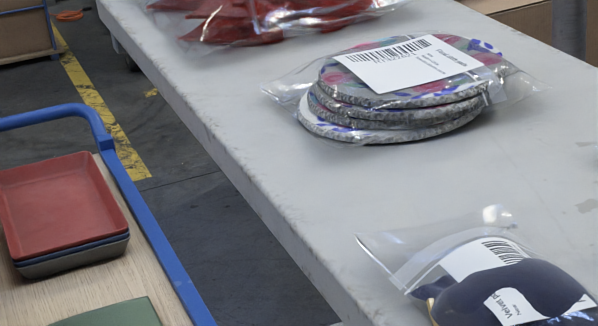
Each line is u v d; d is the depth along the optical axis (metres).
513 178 0.389
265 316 2.901
